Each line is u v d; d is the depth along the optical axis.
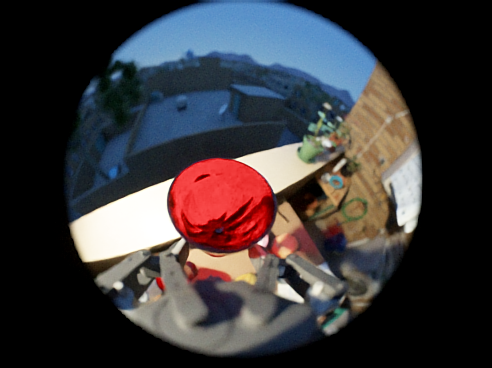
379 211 0.652
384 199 0.592
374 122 0.534
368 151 0.698
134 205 0.300
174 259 0.060
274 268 0.056
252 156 0.538
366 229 0.790
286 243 0.402
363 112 0.601
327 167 0.959
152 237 0.264
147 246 0.243
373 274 0.338
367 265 0.468
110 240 0.194
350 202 0.997
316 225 1.426
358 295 0.384
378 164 0.621
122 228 0.239
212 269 0.340
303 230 0.487
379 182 0.613
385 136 0.471
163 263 0.051
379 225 0.640
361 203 0.879
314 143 0.543
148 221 0.288
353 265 0.648
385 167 0.550
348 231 1.074
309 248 0.434
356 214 0.954
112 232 0.213
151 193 0.344
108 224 0.220
